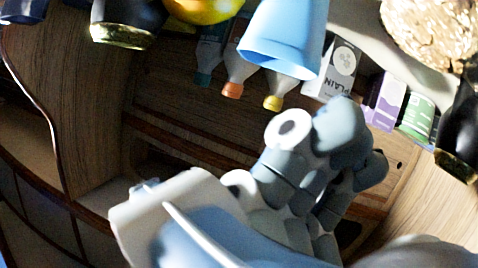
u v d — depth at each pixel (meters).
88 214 0.333
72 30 0.207
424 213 0.206
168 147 0.468
